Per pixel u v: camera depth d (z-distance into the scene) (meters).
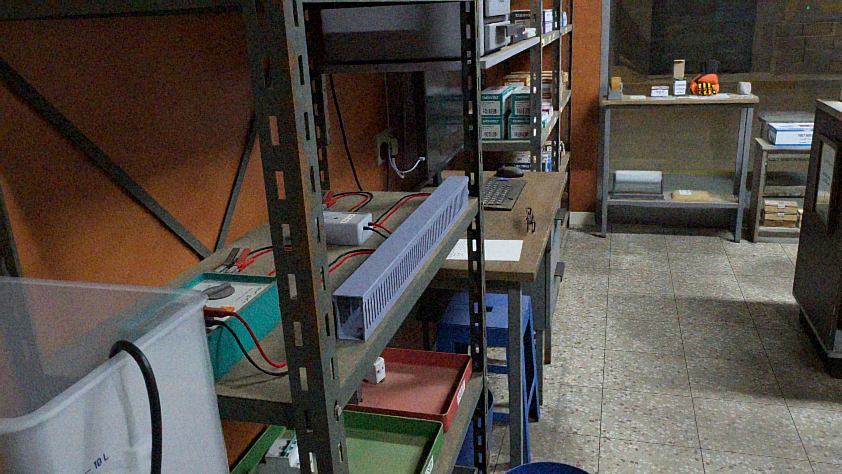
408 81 2.244
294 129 0.601
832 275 2.374
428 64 1.455
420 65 1.460
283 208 0.629
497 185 2.245
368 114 1.898
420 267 1.048
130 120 0.975
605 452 2.109
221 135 1.199
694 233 4.008
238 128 1.252
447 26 1.429
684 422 2.236
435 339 2.715
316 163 0.644
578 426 2.245
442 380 1.534
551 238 2.170
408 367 1.597
